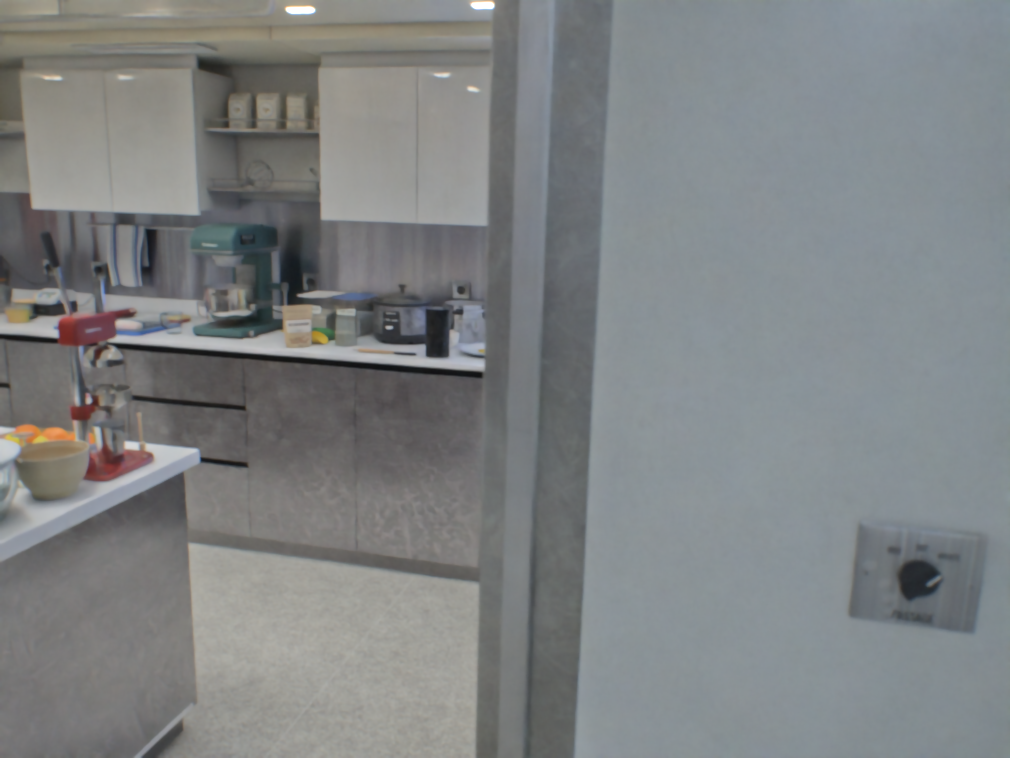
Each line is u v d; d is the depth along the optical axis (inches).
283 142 156.26
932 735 30.39
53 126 152.22
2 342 148.65
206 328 144.46
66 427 148.96
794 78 27.18
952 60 26.00
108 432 83.58
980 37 25.69
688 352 29.77
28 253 174.78
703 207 28.66
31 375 148.55
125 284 167.72
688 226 28.91
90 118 150.05
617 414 30.86
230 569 138.32
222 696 103.67
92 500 76.13
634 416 30.72
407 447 133.42
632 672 32.79
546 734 34.24
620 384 30.60
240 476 142.14
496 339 31.38
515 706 33.64
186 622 93.87
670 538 31.31
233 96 150.95
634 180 29.04
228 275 164.43
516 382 30.90
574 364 30.84
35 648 72.42
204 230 141.61
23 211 173.01
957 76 26.05
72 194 154.10
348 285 158.66
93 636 79.37
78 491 78.00
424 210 138.38
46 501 75.32
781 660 31.21
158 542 87.84
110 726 82.75
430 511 134.71
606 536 31.92
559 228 29.97
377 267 156.51
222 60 150.43
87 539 77.56
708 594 31.39
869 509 29.33
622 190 29.21
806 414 29.21
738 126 27.88
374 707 102.34
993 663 29.35
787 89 27.29
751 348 29.21
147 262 167.81
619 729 33.42
